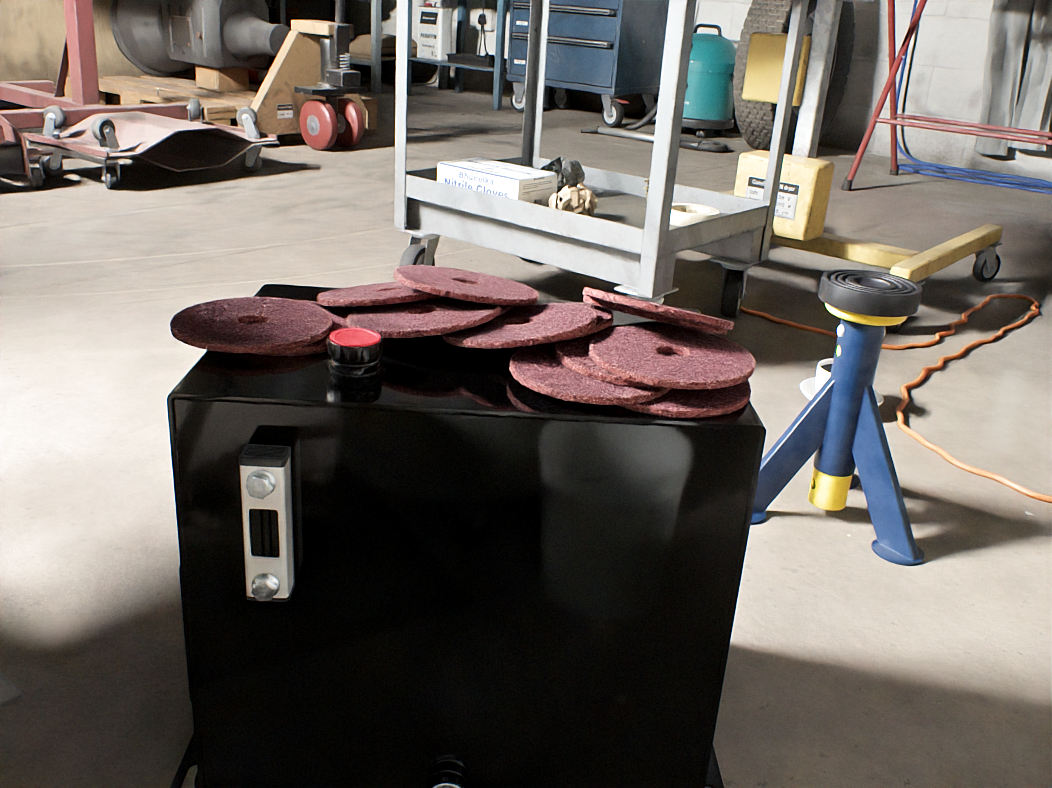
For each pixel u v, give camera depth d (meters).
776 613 1.037
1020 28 3.876
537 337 0.674
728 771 0.819
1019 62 3.916
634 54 4.696
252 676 0.706
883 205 3.294
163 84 3.974
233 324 0.714
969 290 2.329
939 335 1.961
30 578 1.009
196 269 2.079
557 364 0.680
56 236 2.252
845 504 1.230
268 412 0.627
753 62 2.110
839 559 1.147
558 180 2.012
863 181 3.737
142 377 1.518
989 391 1.701
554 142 4.174
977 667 0.973
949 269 2.512
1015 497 1.327
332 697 0.714
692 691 0.715
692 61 4.467
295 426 0.631
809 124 2.088
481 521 0.659
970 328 2.042
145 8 3.931
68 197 2.627
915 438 1.483
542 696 0.715
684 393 0.660
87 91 3.175
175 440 0.633
